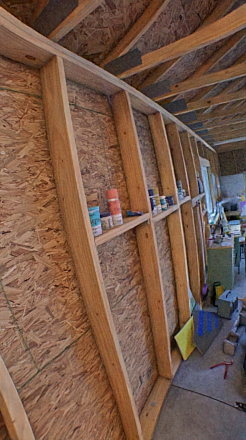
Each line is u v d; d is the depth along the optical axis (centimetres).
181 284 210.8
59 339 82.5
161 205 172.4
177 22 122.7
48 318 79.9
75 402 82.3
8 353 61.4
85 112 114.5
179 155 238.3
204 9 123.4
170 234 207.5
